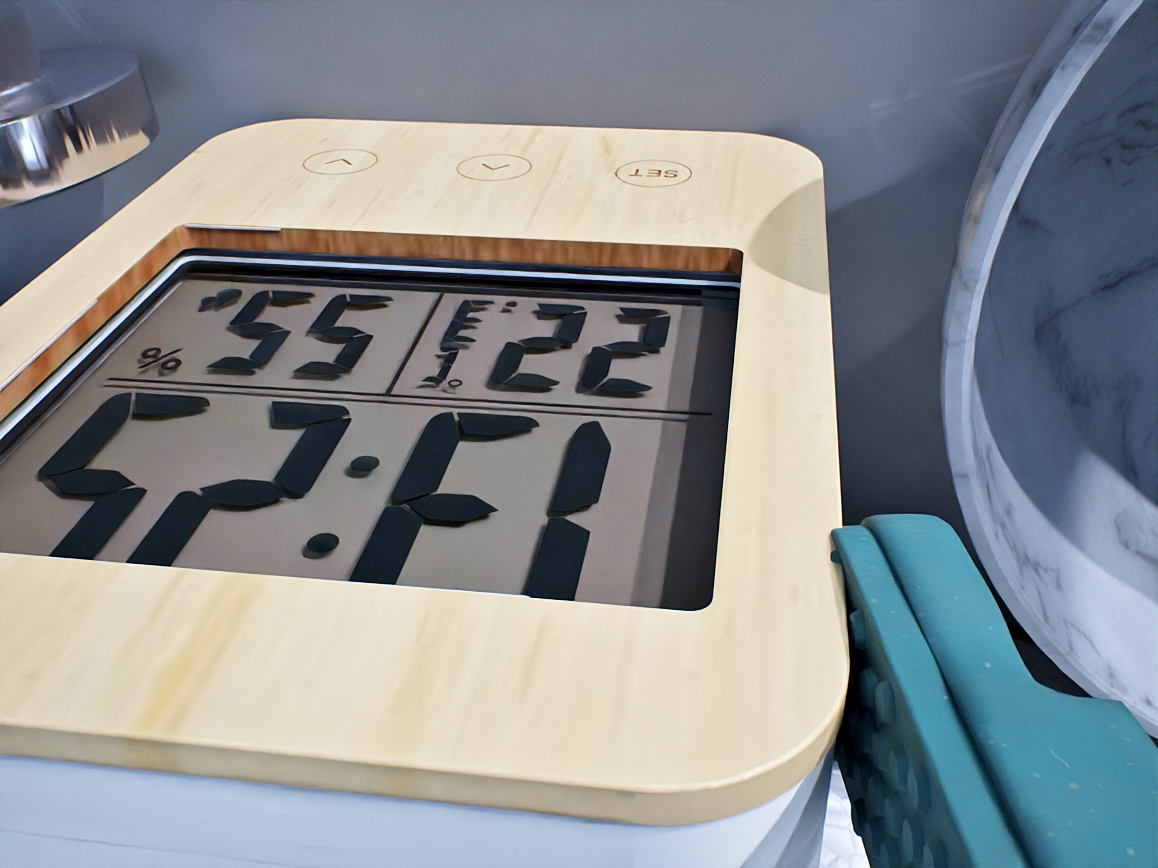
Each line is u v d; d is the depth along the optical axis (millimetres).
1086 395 176
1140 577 171
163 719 83
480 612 92
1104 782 71
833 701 84
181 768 83
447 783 80
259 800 85
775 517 102
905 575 91
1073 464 172
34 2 194
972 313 129
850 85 182
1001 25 175
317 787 82
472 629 91
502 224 158
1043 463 167
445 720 83
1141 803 69
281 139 188
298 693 85
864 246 195
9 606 94
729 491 106
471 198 166
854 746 95
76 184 165
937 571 92
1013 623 229
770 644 89
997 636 86
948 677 81
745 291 140
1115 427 178
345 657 88
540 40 186
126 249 153
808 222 157
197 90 198
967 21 175
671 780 78
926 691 80
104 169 168
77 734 83
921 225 192
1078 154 161
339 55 191
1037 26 174
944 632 85
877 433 212
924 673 82
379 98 194
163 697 85
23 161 158
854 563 94
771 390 120
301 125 194
